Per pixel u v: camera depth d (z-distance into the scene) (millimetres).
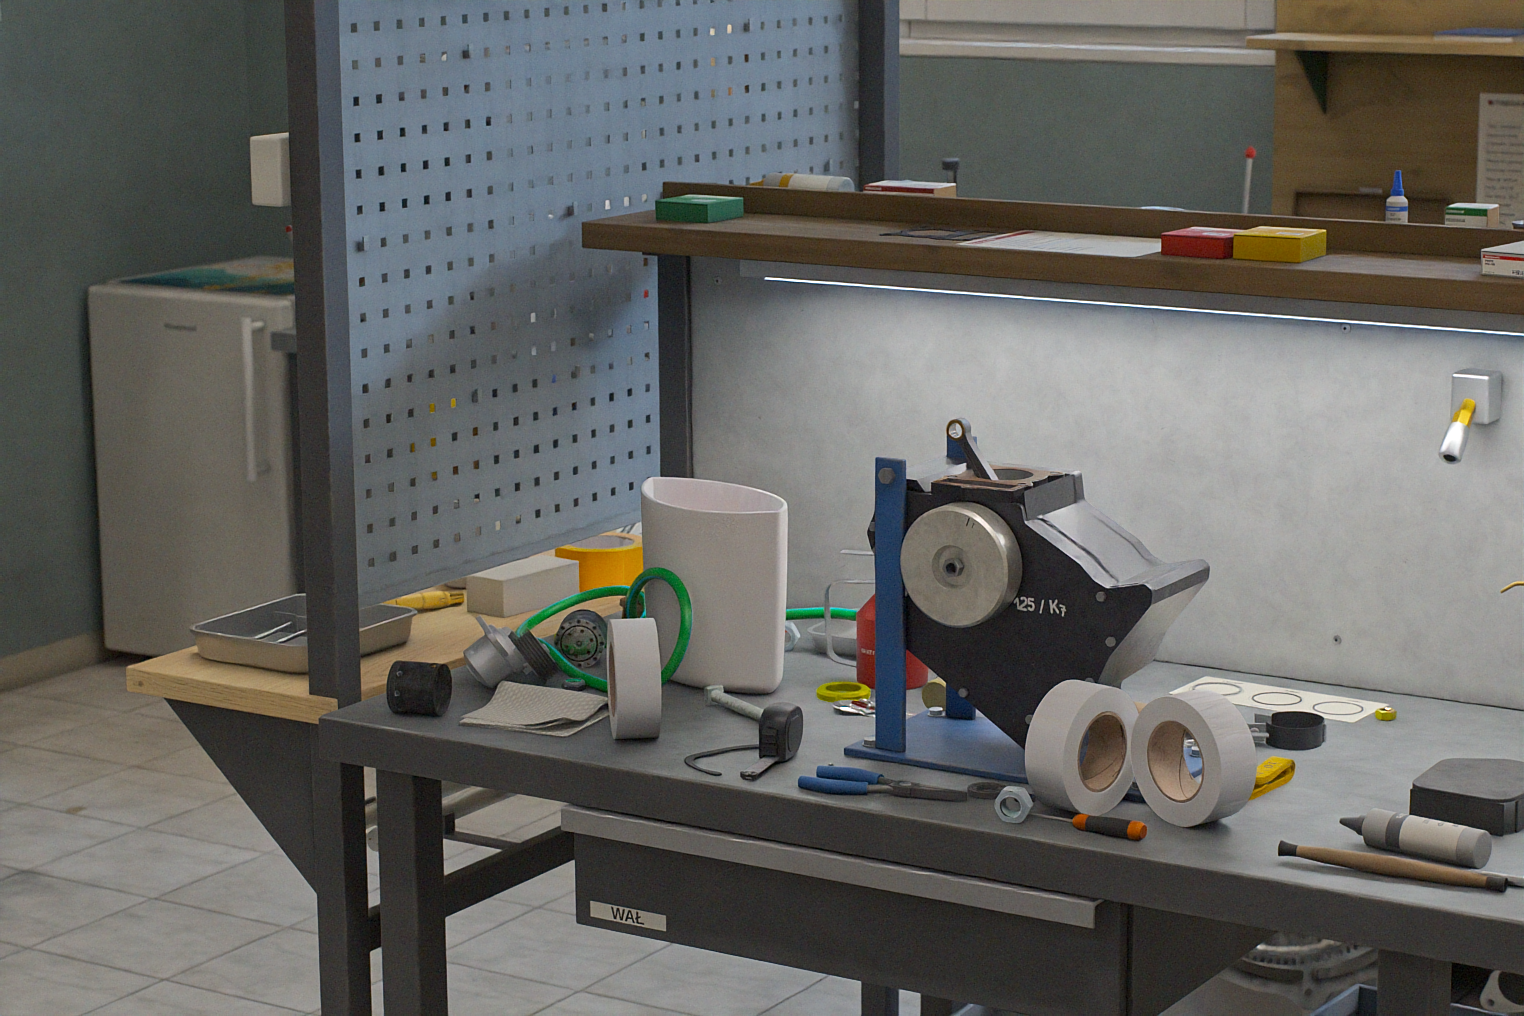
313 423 3387
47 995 5181
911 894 3010
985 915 3011
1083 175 6416
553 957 5338
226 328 6891
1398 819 2880
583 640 3550
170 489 7056
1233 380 3458
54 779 6380
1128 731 3021
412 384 3559
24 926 5512
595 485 3874
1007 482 3118
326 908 3495
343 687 3440
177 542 7072
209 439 6971
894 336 3670
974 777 3129
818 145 4225
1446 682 3388
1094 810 2998
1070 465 3579
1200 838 2933
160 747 6600
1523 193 5911
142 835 6014
